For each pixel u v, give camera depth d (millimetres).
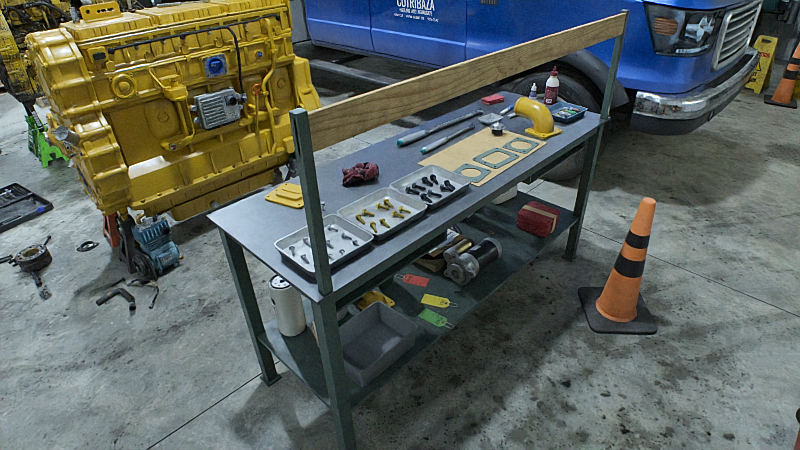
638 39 2715
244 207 1624
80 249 2932
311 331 1896
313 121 993
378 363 1659
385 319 1908
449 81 1270
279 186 1726
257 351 1941
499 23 3321
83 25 2184
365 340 1843
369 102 1088
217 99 2666
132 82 2331
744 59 3455
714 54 2860
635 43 2736
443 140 2013
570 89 3072
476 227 2497
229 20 2589
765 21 6509
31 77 3795
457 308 1985
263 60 2829
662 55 2684
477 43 3532
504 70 1443
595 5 2791
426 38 3852
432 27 3766
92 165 2232
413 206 1576
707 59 2824
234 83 2817
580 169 3285
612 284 2226
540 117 2052
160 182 2658
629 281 2159
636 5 2628
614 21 1897
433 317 1942
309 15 4820
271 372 2022
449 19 3612
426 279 2148
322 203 1575
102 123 2242
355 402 1608
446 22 3645
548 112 2057
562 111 2259
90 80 2134
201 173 2825
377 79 4302
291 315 1801
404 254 1465
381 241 1428
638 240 2056
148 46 2345
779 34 6453
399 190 1621
